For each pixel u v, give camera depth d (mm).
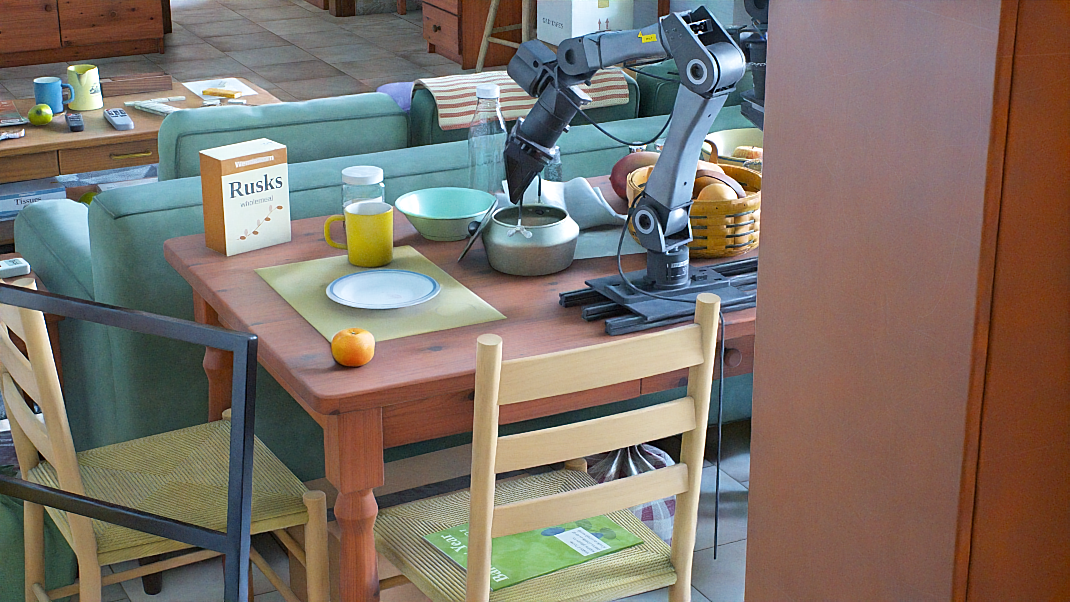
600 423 2524
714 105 2734
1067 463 665
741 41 3115
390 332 2778
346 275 2964
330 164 3491
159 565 3241
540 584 2664
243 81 5748
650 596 3549
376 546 2831
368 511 2694
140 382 3364
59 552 3434
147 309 3326
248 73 7736
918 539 673
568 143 3650
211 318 3192
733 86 2734
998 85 597
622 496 2598
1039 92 605
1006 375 638
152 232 3284
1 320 2950
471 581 2549
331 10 8887
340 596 2751
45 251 3745
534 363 2431
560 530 2809
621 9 6785
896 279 660
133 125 5241
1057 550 677
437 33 7919
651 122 3783
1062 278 636
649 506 3514
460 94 3687
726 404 3987
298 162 3581
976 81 604
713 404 3970
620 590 2687
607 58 2810
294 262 3096
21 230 3917
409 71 7765
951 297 634
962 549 655
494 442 2454
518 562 2713
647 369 2518
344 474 2650
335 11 8839
